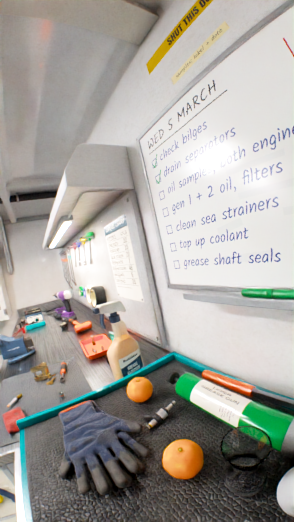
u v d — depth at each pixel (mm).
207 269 400
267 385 319
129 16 317
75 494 176
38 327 1384
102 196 631
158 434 287
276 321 296
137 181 567
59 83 520
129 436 282
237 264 338
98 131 736
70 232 1167
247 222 306
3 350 816
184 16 279
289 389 280
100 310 530
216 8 224
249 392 291
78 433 284
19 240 1902
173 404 342
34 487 179
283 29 162
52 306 2015
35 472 208
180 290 499
